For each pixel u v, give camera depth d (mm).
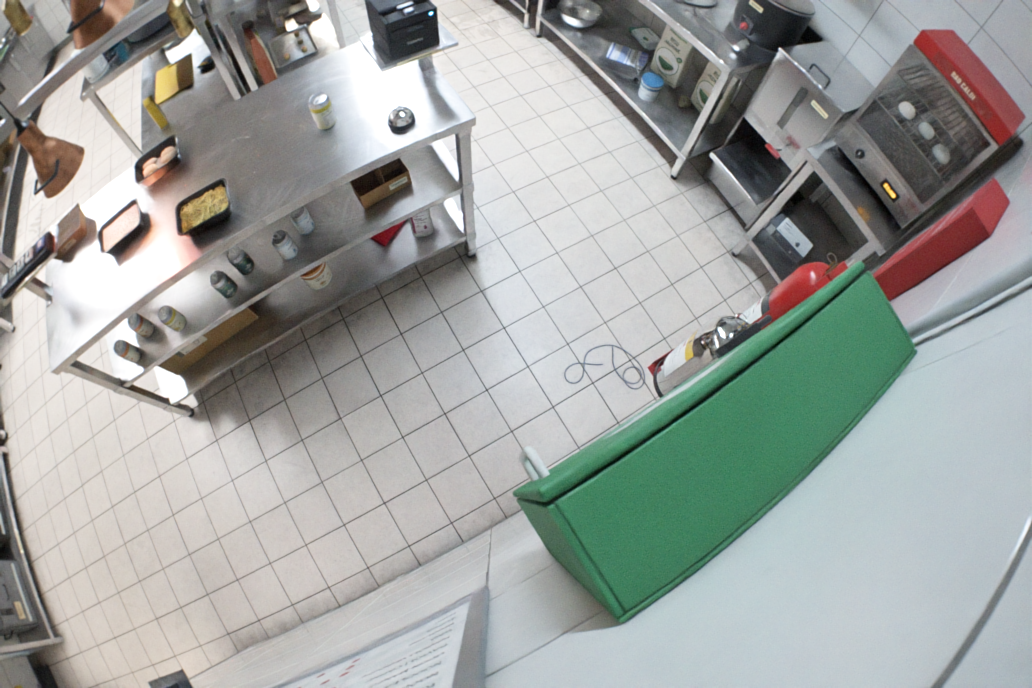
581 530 263
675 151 2210
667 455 280
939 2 971
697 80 2397
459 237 1943
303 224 1457
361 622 858
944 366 248
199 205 1103
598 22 2504
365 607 1129
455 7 2755
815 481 264
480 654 299
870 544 154
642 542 263
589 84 2560
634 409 1981
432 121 1272
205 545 1643
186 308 1412
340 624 991
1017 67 817
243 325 1735
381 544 1736
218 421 1818
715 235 2289
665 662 177
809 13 1397
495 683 253
